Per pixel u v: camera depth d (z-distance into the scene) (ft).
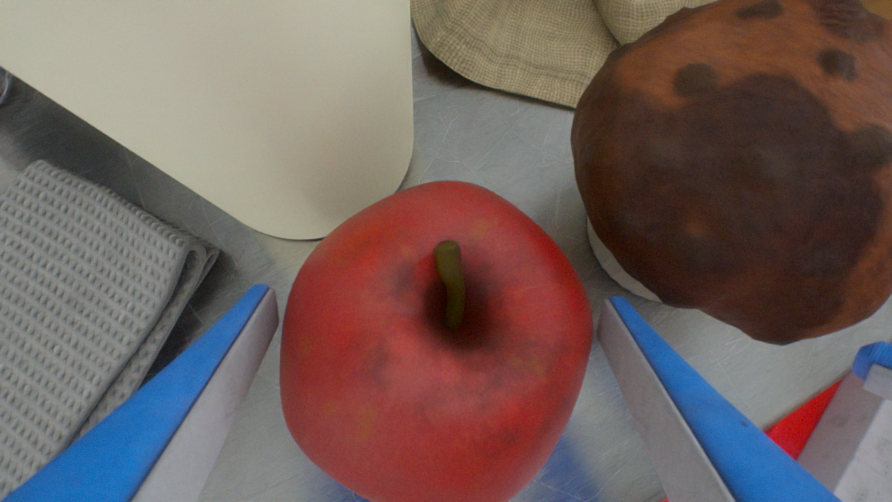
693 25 0.325
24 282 0.459
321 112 0.299
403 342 0.271
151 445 0.204
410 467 0.270
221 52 0.219
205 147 0.290
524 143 0.533
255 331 0.294
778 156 0.273
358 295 0.281
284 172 0.342
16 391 0.434
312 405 0.278
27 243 0.469
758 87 0.284
